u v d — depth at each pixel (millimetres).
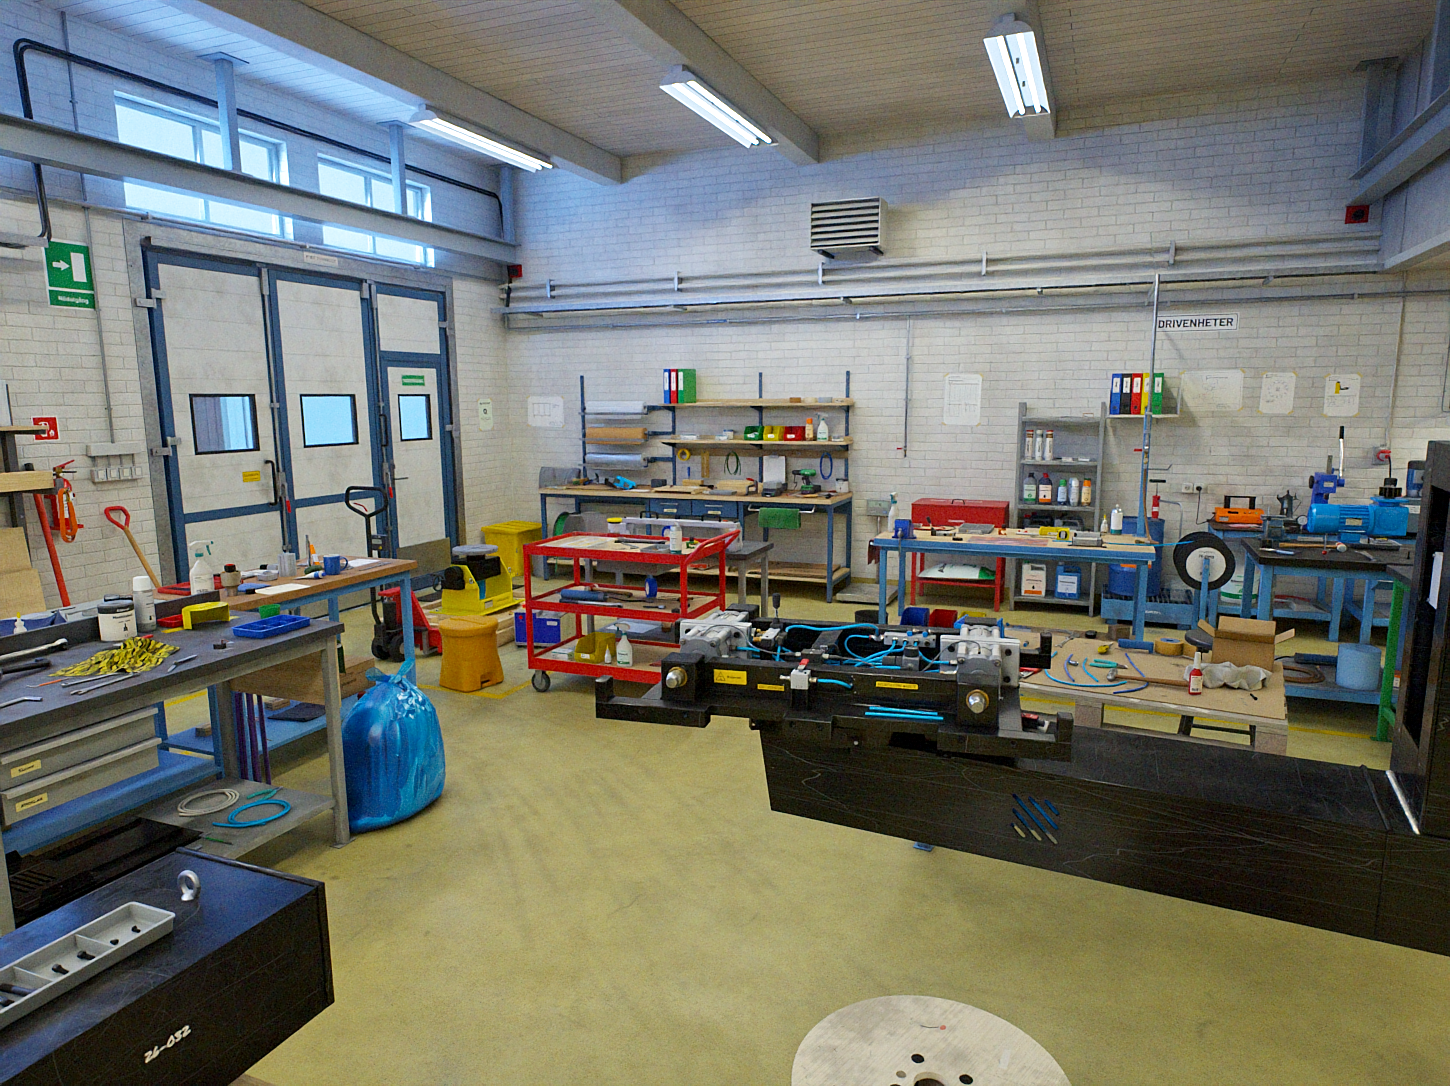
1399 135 5453
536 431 9539
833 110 7318
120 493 5865
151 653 3119
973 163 7560
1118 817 2181
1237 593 6887
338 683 3593
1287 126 6721
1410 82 6106
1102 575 7677
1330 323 6808
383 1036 2562
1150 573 7135
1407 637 2147
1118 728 3204
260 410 6808
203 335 6346
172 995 1471
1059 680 3346
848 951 2941
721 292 8549
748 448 8687
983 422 7847
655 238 8713
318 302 7246
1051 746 2129
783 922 3106
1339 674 4981
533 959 2909
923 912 3160
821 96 6975
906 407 8013
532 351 9409
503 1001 2707
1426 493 2074
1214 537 5284
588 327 9056
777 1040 2536
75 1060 1333
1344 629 6919
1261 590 4943
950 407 7930
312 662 3622
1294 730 4848
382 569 4792
